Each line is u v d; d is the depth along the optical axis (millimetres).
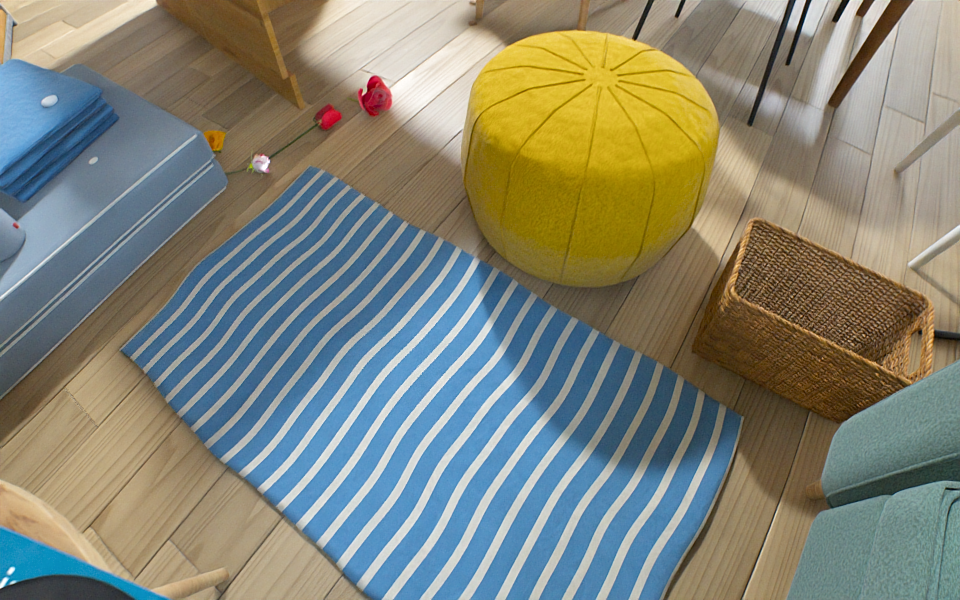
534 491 793
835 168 1195
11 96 943
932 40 1567
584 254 826
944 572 364
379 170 1170
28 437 827
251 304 972
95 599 334
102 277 950
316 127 1257
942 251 957
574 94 768
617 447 829
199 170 1051
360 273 1011
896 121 1311
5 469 795
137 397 874
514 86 793
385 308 969
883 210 1121
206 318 955
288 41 1489
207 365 902
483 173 830
